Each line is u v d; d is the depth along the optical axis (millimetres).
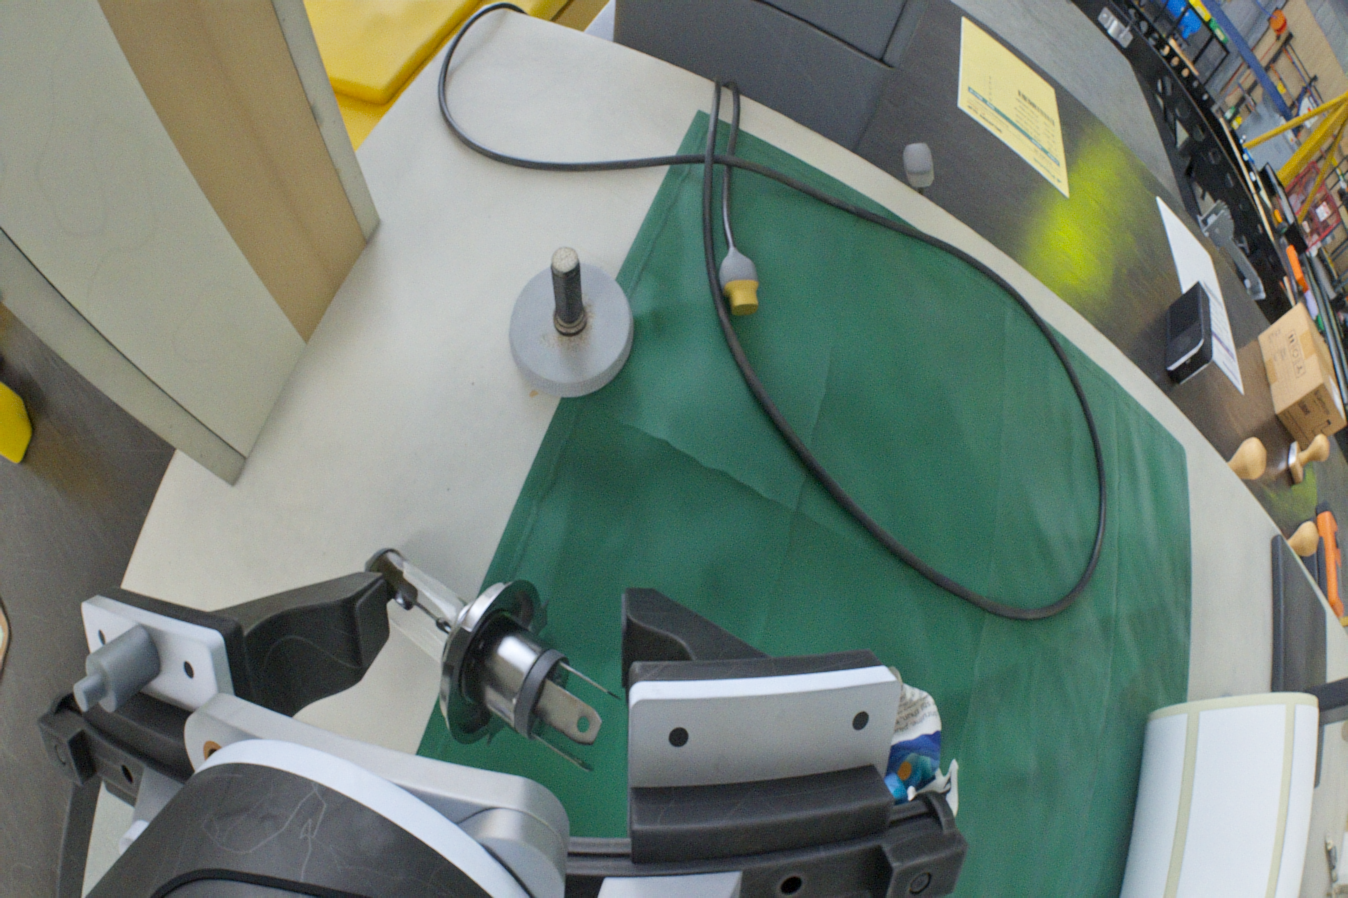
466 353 187
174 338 115
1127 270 389
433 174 212
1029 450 203
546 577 165
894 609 174
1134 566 192
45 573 206
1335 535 276
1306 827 60
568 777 146
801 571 174
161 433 118
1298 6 2171
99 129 68
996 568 183
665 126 235
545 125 227
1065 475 202
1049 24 2660
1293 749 75
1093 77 2527
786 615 169
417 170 212
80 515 225
